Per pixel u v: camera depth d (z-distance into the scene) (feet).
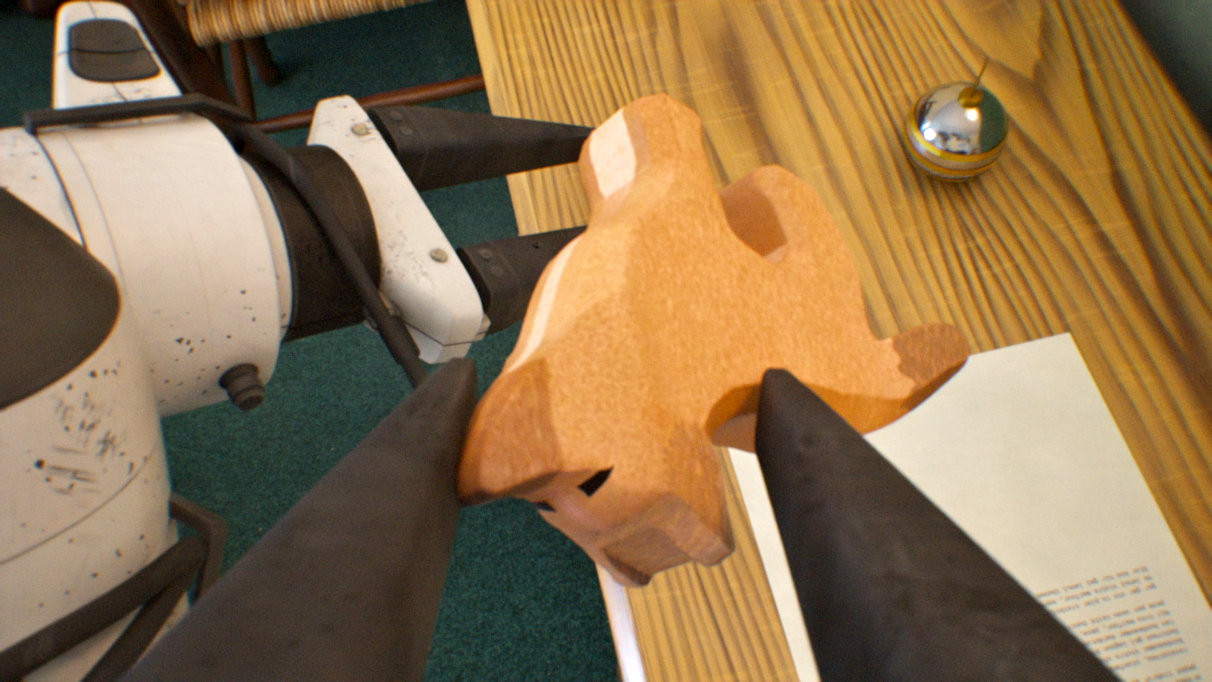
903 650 0.277
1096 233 1.907
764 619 1.597
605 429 0.422
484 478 0.395
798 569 0.390
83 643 0.566
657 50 2.160
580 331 0.437
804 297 0.553
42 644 0.512
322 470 4.243
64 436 0.526
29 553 0.521
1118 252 1.885
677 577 1.633
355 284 0.953
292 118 3.935
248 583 0.288
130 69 0.938
